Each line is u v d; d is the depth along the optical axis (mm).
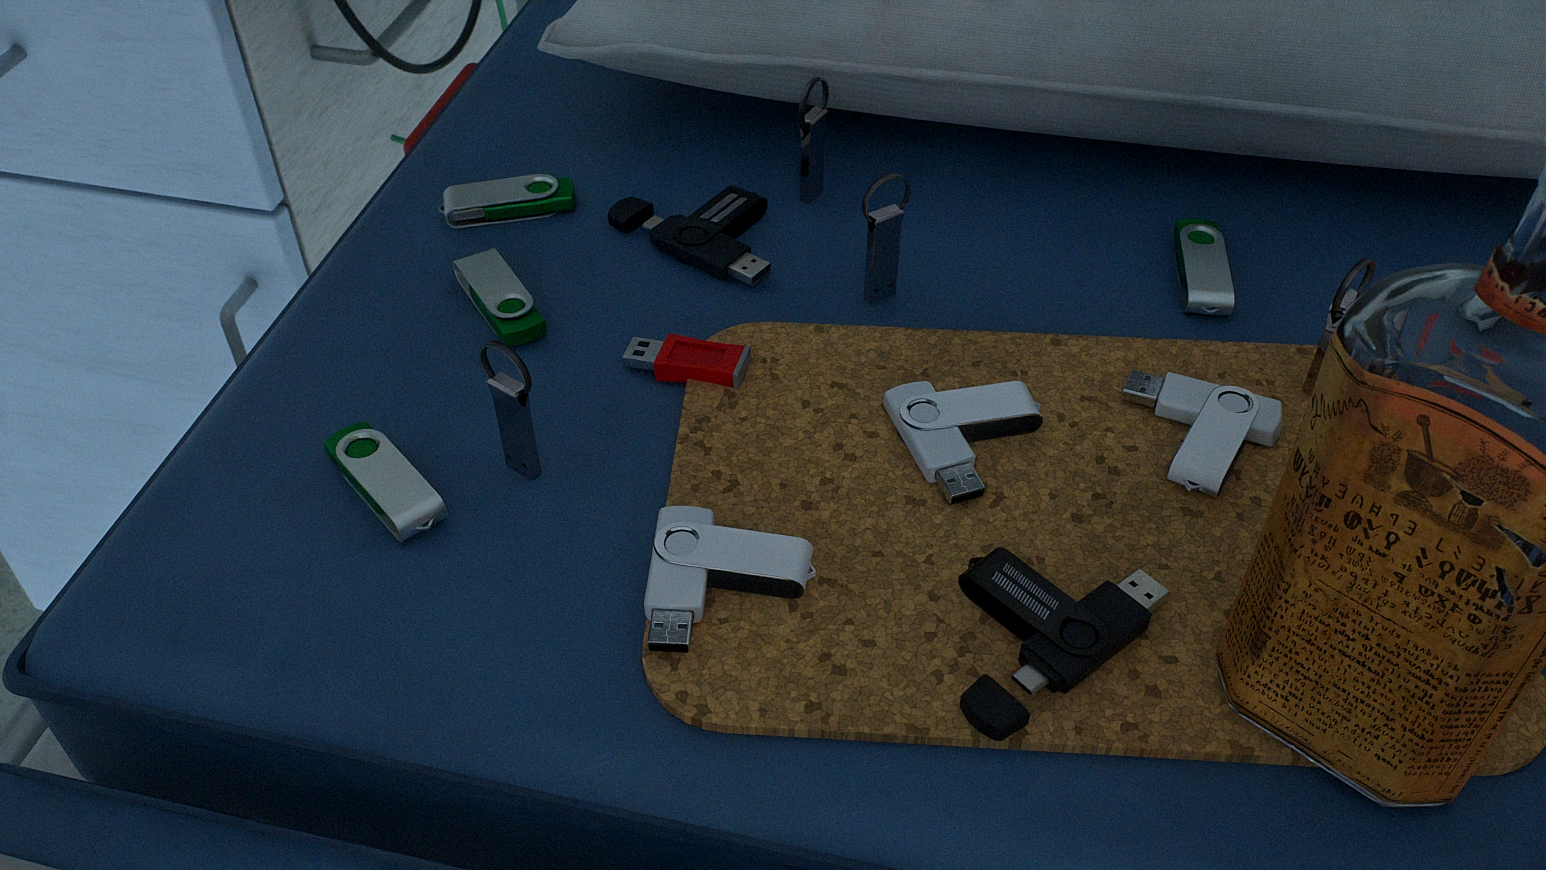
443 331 505
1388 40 507
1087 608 394
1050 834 357
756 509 434
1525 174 530
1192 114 538
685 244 527
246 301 962
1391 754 343
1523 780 368
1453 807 362
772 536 413
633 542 430
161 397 1061
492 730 381
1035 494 439
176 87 842
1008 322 509
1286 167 584
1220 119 538
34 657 405
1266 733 374
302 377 486
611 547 428
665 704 383
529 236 548
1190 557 420
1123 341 494
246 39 833
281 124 885
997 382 478
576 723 381
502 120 611
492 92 629
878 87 557
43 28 834
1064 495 439
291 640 402
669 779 371
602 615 409
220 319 922
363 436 450
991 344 493
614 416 472
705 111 617
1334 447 306
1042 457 451
